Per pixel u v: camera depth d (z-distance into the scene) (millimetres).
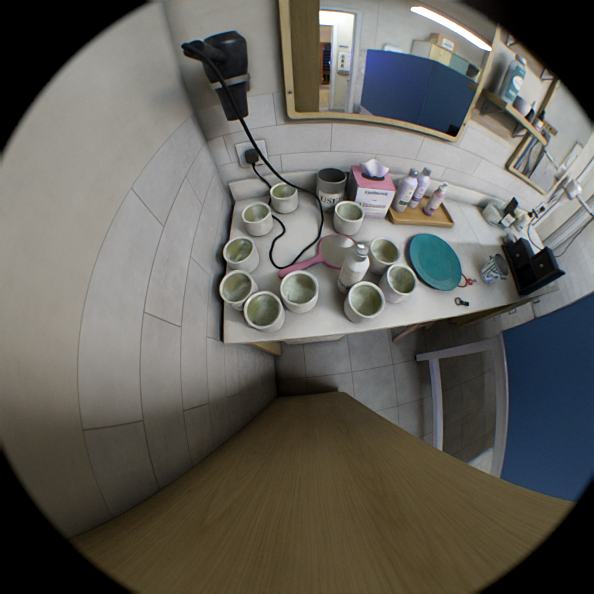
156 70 91
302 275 434
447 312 458
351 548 69
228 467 243
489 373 1127
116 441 106
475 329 1263
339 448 318
